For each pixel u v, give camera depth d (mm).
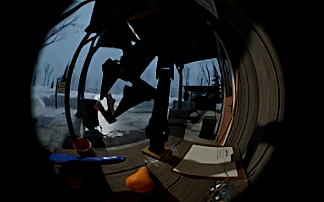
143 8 431
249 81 119
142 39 104
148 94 120
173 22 880
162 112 263
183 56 2325
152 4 345
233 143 211
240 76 248
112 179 57
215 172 64
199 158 187
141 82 130
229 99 698
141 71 136
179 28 1055
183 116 1250
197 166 141
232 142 238
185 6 312
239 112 281
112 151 207
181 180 92
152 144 251
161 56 275
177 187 62
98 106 136
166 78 331
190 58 2381
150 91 121
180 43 1538
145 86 128
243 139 101
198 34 1098
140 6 360
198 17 510
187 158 208
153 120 249
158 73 344
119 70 115
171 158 227
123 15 495
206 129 1580
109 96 141
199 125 2751
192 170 127
